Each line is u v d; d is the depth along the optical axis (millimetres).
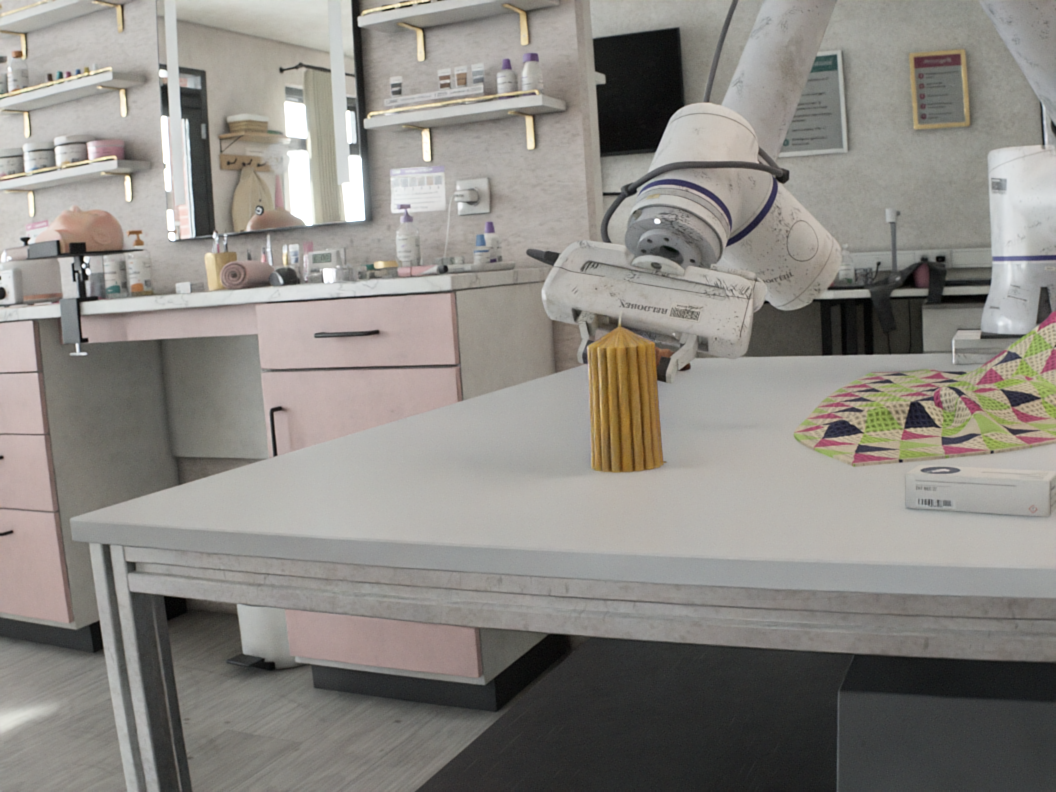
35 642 2874
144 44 2951
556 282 1076
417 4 2517
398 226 2699
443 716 2293
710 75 1348
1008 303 1648
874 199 4754
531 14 2485
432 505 913
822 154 4818
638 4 5055
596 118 2554
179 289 2635
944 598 660
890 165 4705
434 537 804
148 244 3032
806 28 1311
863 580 669
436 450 1189
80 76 2897
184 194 2913
